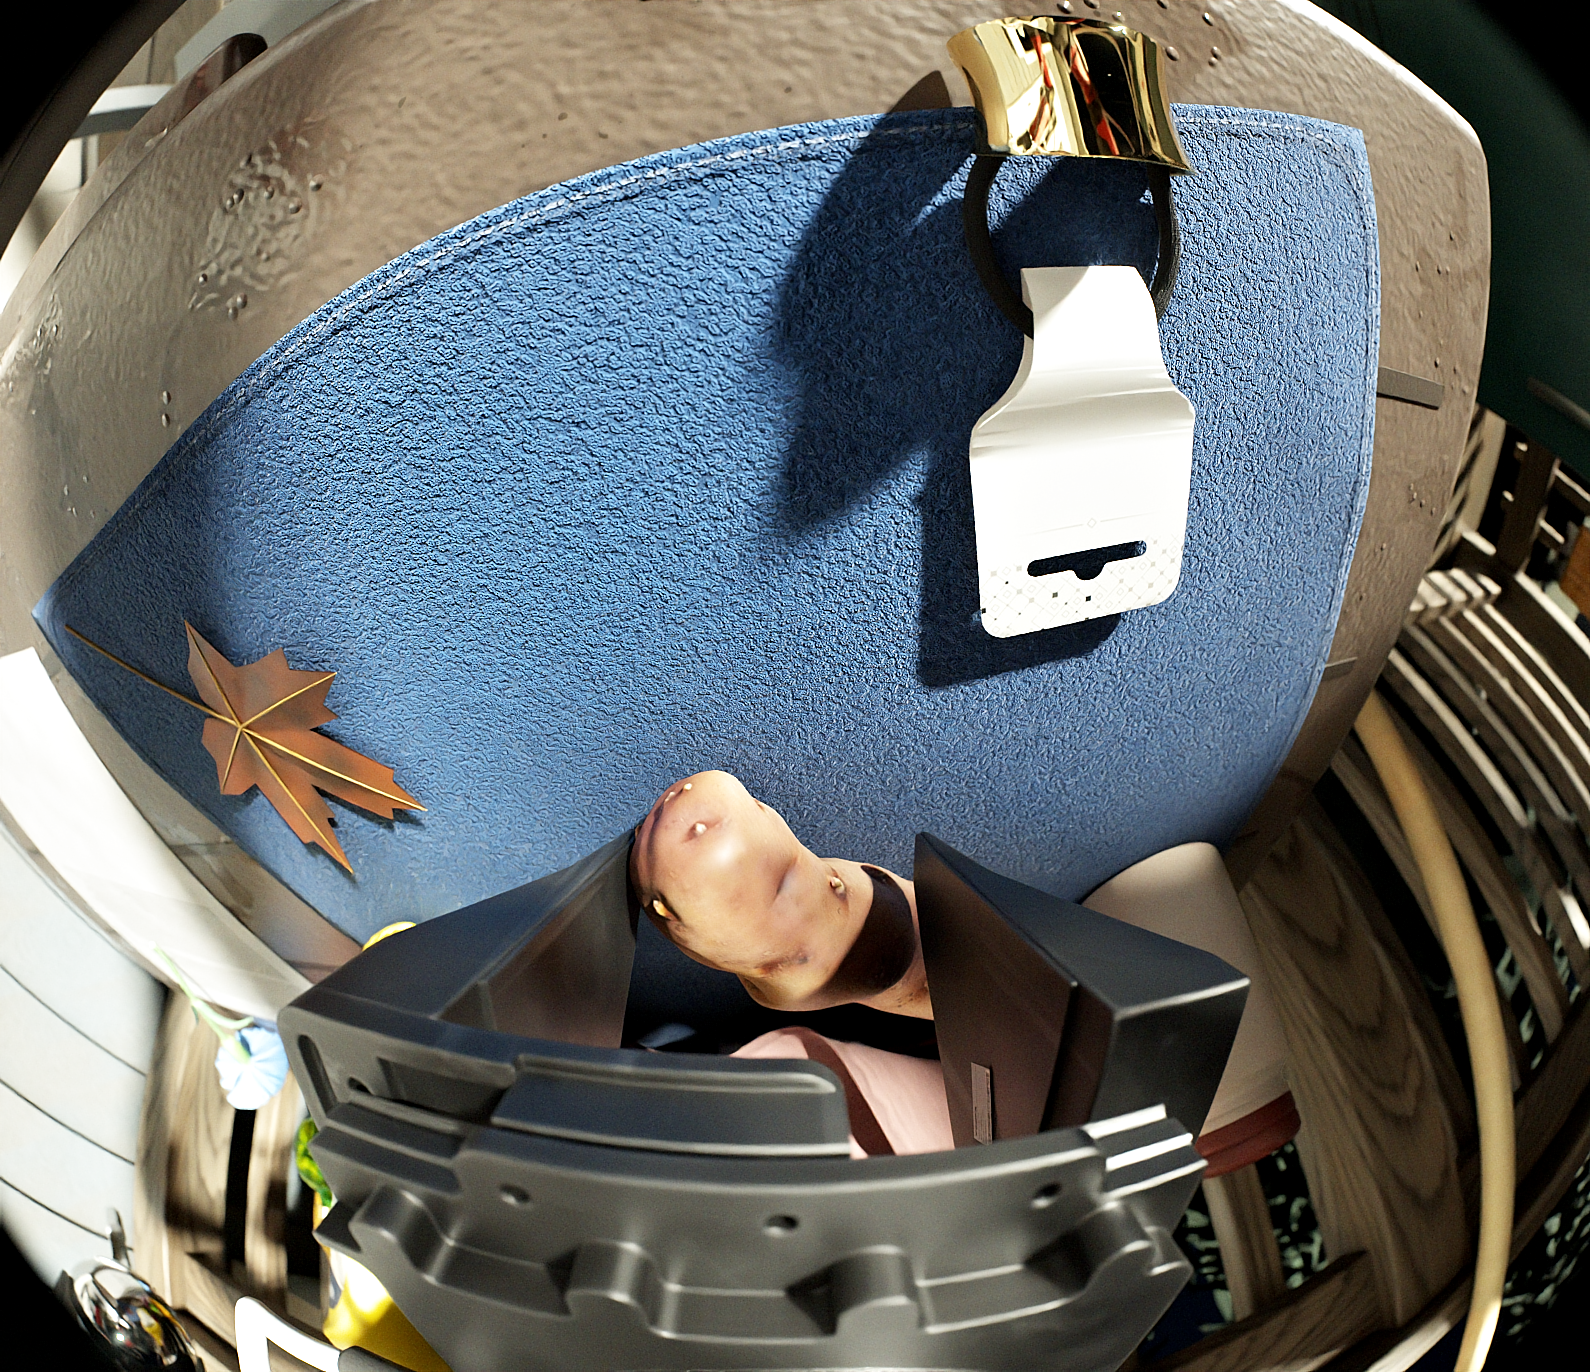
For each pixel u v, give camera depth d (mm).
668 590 95
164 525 66
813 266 64
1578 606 192
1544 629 545
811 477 85
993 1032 79
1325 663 126
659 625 99
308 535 76
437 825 126
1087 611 101
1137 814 157
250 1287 167
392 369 63
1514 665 540
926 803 139
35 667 71
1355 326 66
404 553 83
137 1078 257
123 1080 234
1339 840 447
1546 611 533
